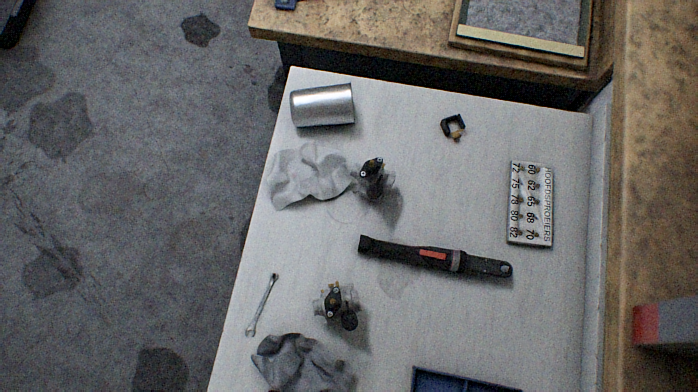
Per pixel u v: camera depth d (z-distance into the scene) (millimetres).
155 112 1945
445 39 959
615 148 361
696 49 371
